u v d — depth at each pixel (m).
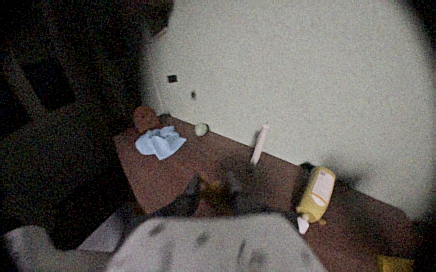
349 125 0.158
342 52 0.104
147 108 0.453
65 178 0.559
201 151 0.378
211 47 0.279
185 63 0.378
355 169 0.177
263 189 0.246
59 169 0.501
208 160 0.341
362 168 0.160
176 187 0.256
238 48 0.238
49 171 0.404
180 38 0.315
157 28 0.337
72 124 0.621
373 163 0.132
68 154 0.583
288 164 0.309
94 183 0.922
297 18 0.119
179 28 0.288
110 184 0.963
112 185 0.957
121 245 0.205
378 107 0.094
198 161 0.337
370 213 0.109
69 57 0.345
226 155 0.359
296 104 0.231
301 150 0.283
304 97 0.209
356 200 0.154
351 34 0.073
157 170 0.301
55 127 0.457
